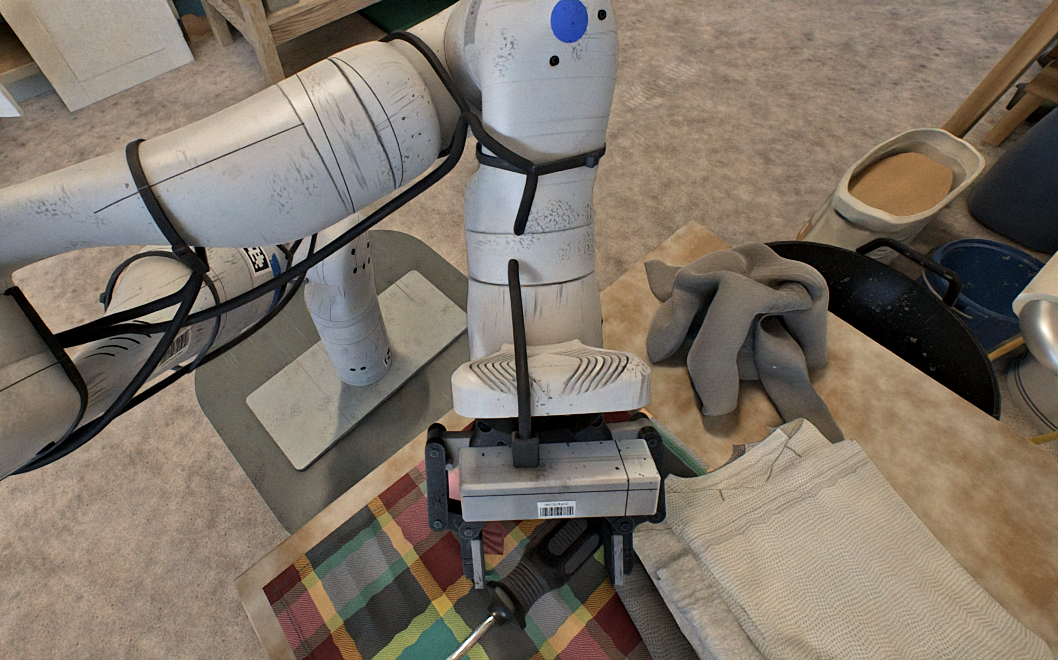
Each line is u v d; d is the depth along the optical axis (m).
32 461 0.264
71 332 0.276
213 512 1.036
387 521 0.449
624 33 1.920
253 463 0.786
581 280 0.280
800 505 0.415
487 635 0.398
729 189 1.449
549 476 0.248
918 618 0.370
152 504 1.051
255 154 0.227
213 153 0.226
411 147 0.247
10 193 0.215
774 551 0.394
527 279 0.273
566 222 0.269
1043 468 0.446
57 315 1.335
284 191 0.232
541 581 0.334
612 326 0.546
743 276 0.455
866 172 1.124
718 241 0.601
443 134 0.292
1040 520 0.424
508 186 0.263
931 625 0.367
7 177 1.656
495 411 0.246
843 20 1.886
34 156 1.709
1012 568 0.407
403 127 0.240
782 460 0.441
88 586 0.974
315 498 0.752
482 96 0.250
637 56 1.833
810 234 1.132
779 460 0.441
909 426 0.471
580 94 0.248
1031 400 1.039
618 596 0.408
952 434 0.465
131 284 0.356
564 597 0.409
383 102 0.235
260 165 0.227
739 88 1.700
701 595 0.388
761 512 0.414
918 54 1.746
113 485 1.078
